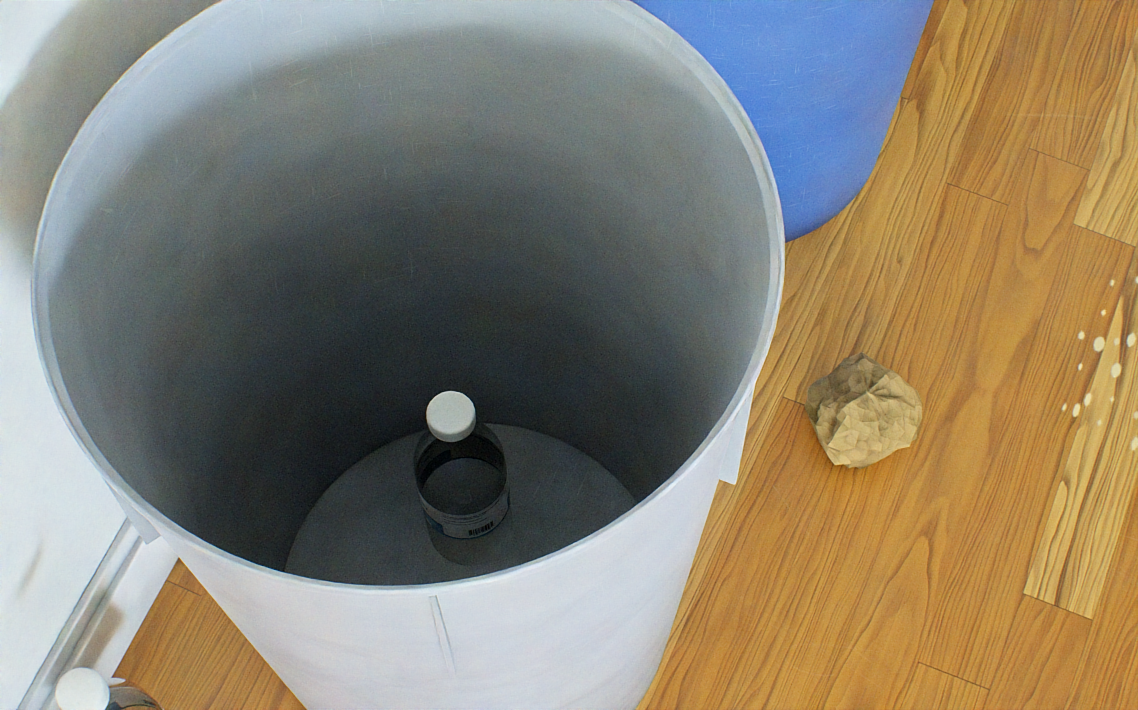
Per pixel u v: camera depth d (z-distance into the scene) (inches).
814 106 47.55
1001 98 57.95
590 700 40.89
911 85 58.19
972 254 55.06
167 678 48.59
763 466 51.63
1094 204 55.96
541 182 40.70
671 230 38.44
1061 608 49.46
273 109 37.25
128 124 33.83
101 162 33.41
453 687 35.27
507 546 50.31
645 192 38.38
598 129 37.83
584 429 50.38
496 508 46.97
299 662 35.76
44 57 34.37
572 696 39.32
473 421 43.35
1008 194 56.13
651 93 35.39
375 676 34.61
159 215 36.36
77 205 32.85
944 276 54.67
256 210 39.49
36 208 36.35
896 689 48.39
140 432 36.64
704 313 38.69
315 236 41.74
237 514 44.98
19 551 41.41
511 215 42.30
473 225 42.95
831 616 49.42
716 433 29.59
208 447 42.19
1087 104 57.86
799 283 54.56
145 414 37.29
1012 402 52.59
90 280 33.86
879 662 48.77
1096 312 54.06
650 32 33.96
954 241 55.28
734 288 35.68
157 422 38.20
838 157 51.31
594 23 34.89
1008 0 59.97
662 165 36.97
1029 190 56.21
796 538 50.55
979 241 55.28
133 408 36.36
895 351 53.42
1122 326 53.82
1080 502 51.02
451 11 35.98
